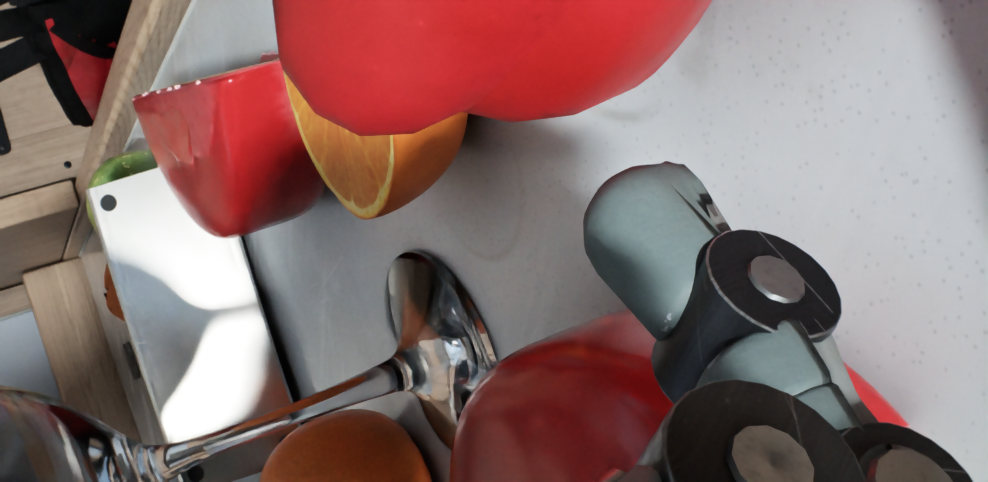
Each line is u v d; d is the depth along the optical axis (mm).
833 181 170
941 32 143
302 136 290
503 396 199
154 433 985
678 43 162
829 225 173
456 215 292
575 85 159
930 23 144
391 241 336
